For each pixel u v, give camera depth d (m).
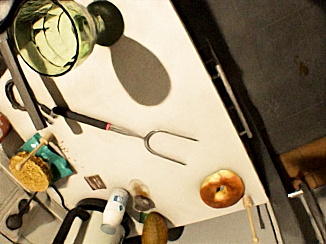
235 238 0.485
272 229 0.449
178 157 0.414
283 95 1.181
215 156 0.400
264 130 1.324
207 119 0.359
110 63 0.329
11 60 0.287
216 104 0.341
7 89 0.375
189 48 0.300
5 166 0.483
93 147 0.432
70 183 0.510
